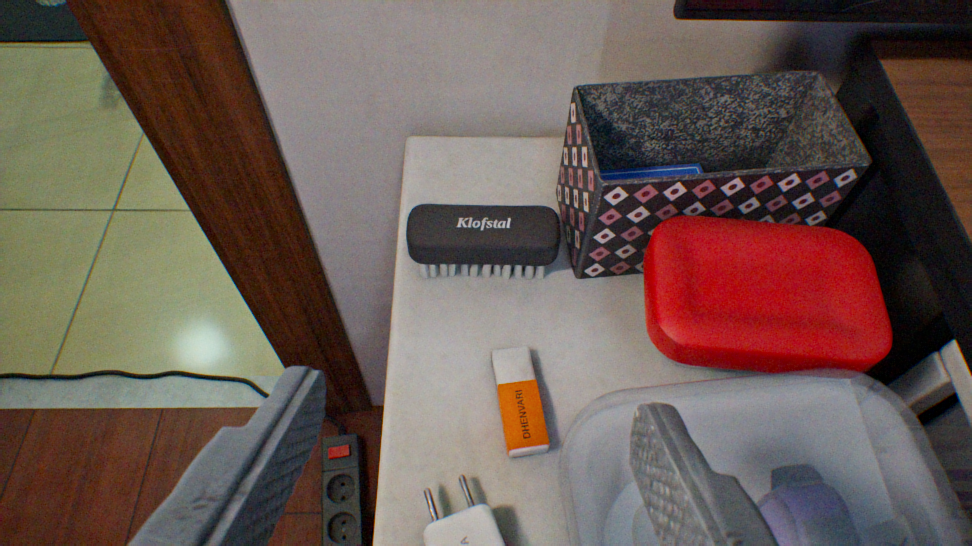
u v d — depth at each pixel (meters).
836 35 0.446
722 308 0.338
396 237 0.637
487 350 0.393
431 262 0.400
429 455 0.357
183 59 0.437
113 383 1.021
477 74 0.469
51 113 1.333
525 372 0.373
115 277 1.127
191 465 0.145
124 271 1.134
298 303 0.718
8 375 1.017
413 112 0.499
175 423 0.991
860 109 0.429
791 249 0.356
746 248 0.357
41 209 1.202
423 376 0.383
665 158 0.444
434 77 0.471
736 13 0.339
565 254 0.433
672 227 0.361
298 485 0.947
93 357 1.045
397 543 0.333
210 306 1.102
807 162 0.413
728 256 0.356
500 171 0.471
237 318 1.091
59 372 1.030
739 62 0.464
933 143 0.374
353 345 0.836
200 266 1.145
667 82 0.386
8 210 1.199
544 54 0.455
